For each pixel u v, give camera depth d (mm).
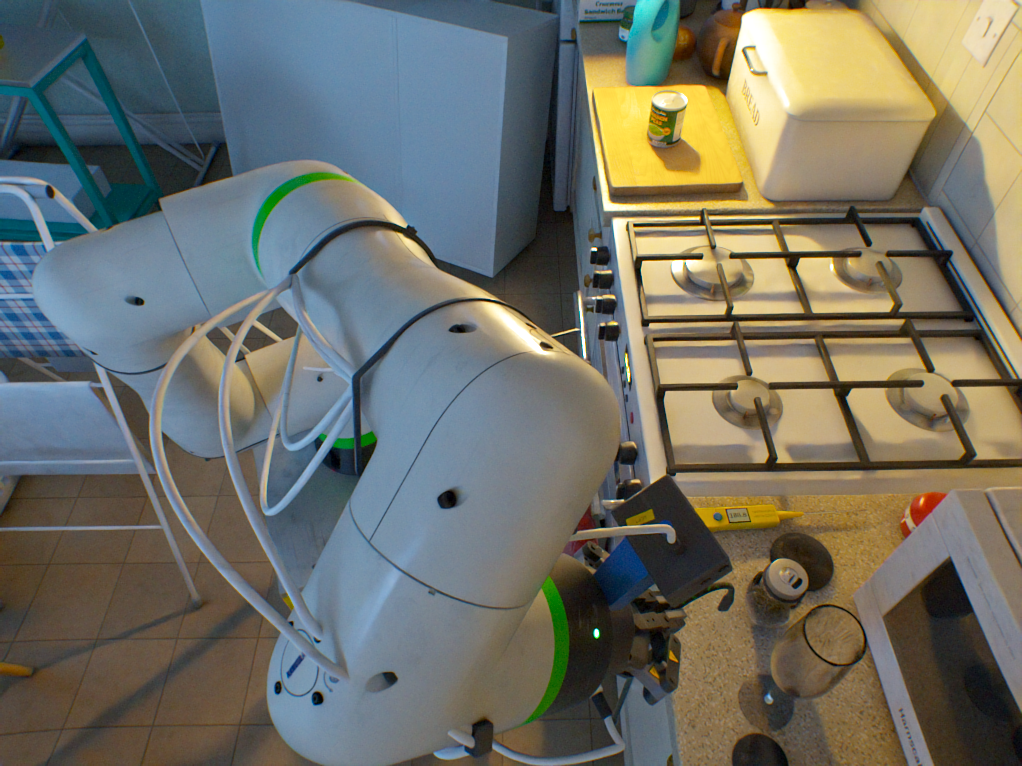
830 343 1080
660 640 541
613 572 445
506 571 296
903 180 1330
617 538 1213
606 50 1650
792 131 1177
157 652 1664
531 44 2030
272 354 975
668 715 760
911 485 922
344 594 303
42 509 1903
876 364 1053
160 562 1808
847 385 977
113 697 1599
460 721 331
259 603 292
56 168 2357
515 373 283
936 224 1208
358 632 299
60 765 1516
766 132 1259
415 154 2237
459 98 2056
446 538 286
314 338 380
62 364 1783
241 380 887
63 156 2961
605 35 1698
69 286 553
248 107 2435
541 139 2349
